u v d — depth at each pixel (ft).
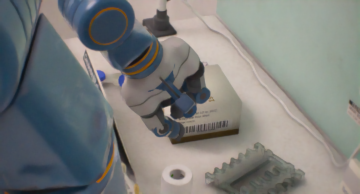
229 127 4.202
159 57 3.048
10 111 1.242
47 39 1.328
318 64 4.209
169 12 6.196
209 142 4.180
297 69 4.431
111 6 2.761
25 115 1.248
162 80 3.029
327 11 4.027
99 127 1.391
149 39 2.950
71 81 1.363
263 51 4.778
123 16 2.801
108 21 2.777
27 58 1.258
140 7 6.830
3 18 1.116
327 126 4.245
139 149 4.103
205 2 5.502
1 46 1.112
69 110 1.321
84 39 2.788
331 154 4.116
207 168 4.006
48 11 8.413
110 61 2.932
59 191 1.380
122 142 3.783
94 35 2.787
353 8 3.806
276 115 4.408
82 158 1.330
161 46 3.078
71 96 1.344
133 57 2.958
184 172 3.597
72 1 2.804
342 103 4.061
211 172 3.982
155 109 3.179
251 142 4.198
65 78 1.345
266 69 4.830
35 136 1.278
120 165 1.541
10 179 1.347
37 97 1.245
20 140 1.285
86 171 1.343
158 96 3.139
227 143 4.181
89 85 1.426
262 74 4.743
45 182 1.344
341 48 3.971
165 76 3.096
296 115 4.418
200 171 3.984
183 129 3.408
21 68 1.178
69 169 1.329
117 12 2.778
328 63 4.114
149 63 3.021
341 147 4.153
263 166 4.041
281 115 4.411
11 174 1.338
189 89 3.266
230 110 4.135
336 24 3.972
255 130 4.286
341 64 4.000
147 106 3.152
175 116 3.281
